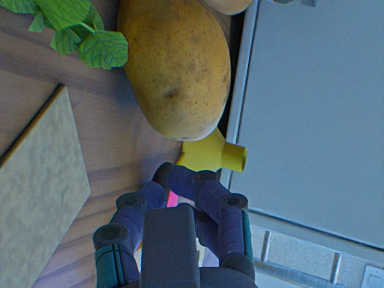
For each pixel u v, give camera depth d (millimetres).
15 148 258
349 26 566
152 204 220
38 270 298
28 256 286
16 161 260
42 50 269
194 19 322
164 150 460
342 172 591
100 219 366
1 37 240
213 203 202
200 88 332
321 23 570
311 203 602
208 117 349
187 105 335
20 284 284
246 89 594
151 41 316
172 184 218
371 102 574
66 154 301
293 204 606
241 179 611
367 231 598
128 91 369
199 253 640
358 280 1936
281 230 613
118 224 200
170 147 474
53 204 299
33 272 293
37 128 271
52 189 295
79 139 318
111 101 348
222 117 631
